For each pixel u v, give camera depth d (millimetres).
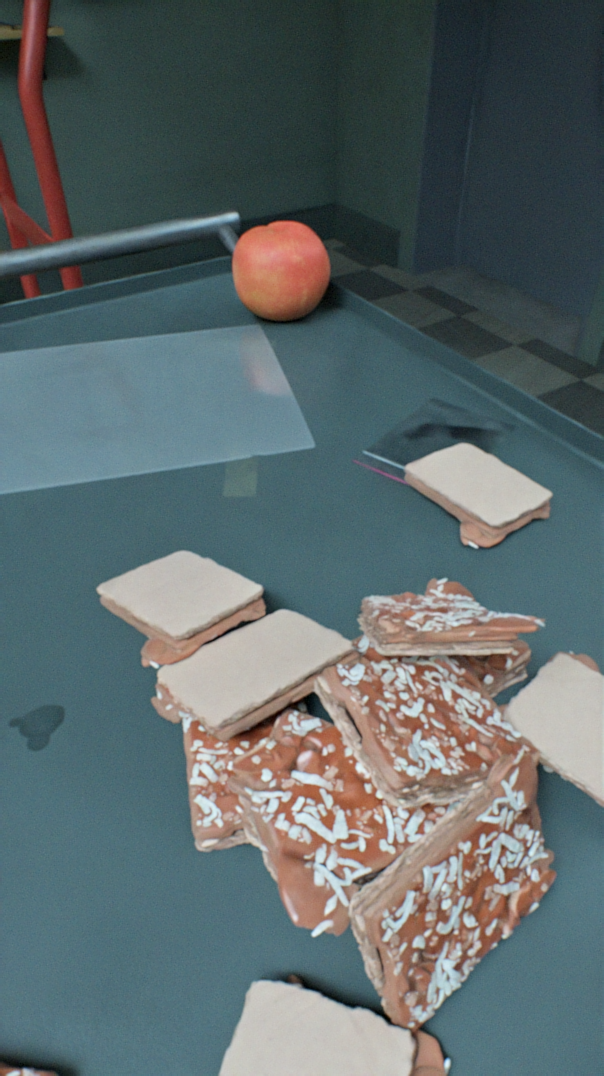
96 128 2673
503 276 2968
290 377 546
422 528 406
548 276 2768
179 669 298
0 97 2464
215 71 2781
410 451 467
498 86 2662
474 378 527
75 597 367
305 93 3014
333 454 465
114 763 293
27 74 742
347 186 3254
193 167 2940
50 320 633
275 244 573
